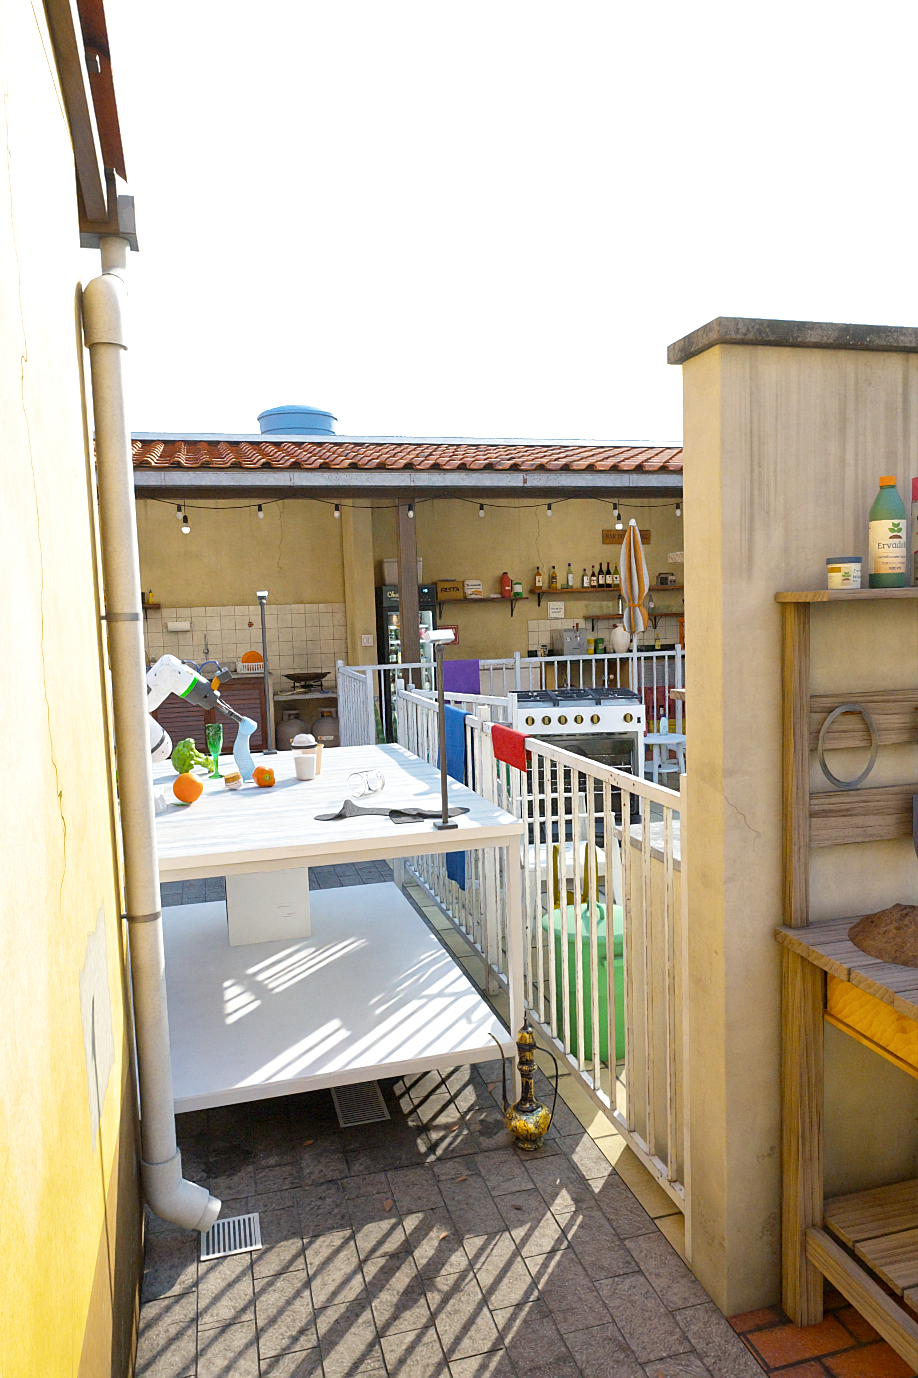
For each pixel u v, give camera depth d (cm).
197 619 1007.9
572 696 571.8
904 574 182.8
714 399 183.8
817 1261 190.9
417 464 758.1
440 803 304.1
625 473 775.1
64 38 185.6
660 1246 222.8
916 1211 195.3
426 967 339.4
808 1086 191.7
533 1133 260.1
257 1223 235.5
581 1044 280.8
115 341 204.3
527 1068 262.6
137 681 212.1
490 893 365.7
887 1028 174.6
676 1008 231.2
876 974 167.6
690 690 199.4
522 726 546.9
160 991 219.5
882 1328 172.6
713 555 187.4
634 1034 255.9
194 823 286.5
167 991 325.3
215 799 322.8
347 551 1013.8
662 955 237.0
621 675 1108.2
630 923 243.4
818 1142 193.5
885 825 196.9
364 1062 269.6
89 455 207.8
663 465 782.0
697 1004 204.2
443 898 446.6
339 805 306.1
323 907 412.1
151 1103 220.0
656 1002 241.8
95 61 203.1
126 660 210.6
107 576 209.3
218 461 751.4
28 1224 102.9
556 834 512.2
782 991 194.8
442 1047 277.2
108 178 239.8
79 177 224.4
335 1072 265.1
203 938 377.5
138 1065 220.4
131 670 211.1
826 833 193.2
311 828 274.9
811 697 189.6
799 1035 190.2
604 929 309.5
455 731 394.2
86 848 166.3
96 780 186.3
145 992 217.6
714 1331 196.4
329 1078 264.8
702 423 188.6
